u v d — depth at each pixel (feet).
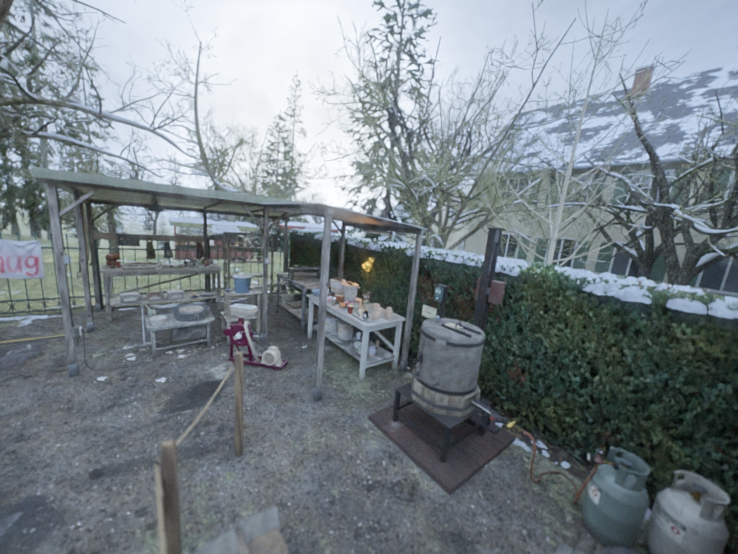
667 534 5.772
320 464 7.724
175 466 4.373
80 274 13.749
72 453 7.376
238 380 7.306
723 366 6.555
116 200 16.748
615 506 6.007
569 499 7.317
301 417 9.487
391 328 15.440
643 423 7.290
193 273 17.819
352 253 16.954
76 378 10.467
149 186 10.462
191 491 6.665
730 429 6.247
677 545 5.638
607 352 7.735
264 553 4.142
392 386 11.828
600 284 7.778
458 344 7.807
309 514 6.387
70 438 7.830
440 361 8.052
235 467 7.399
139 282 23.855
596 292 7.782
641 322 7.168
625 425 7.730
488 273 9.151
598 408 7.993
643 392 7.303
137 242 17.386
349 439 8.712
